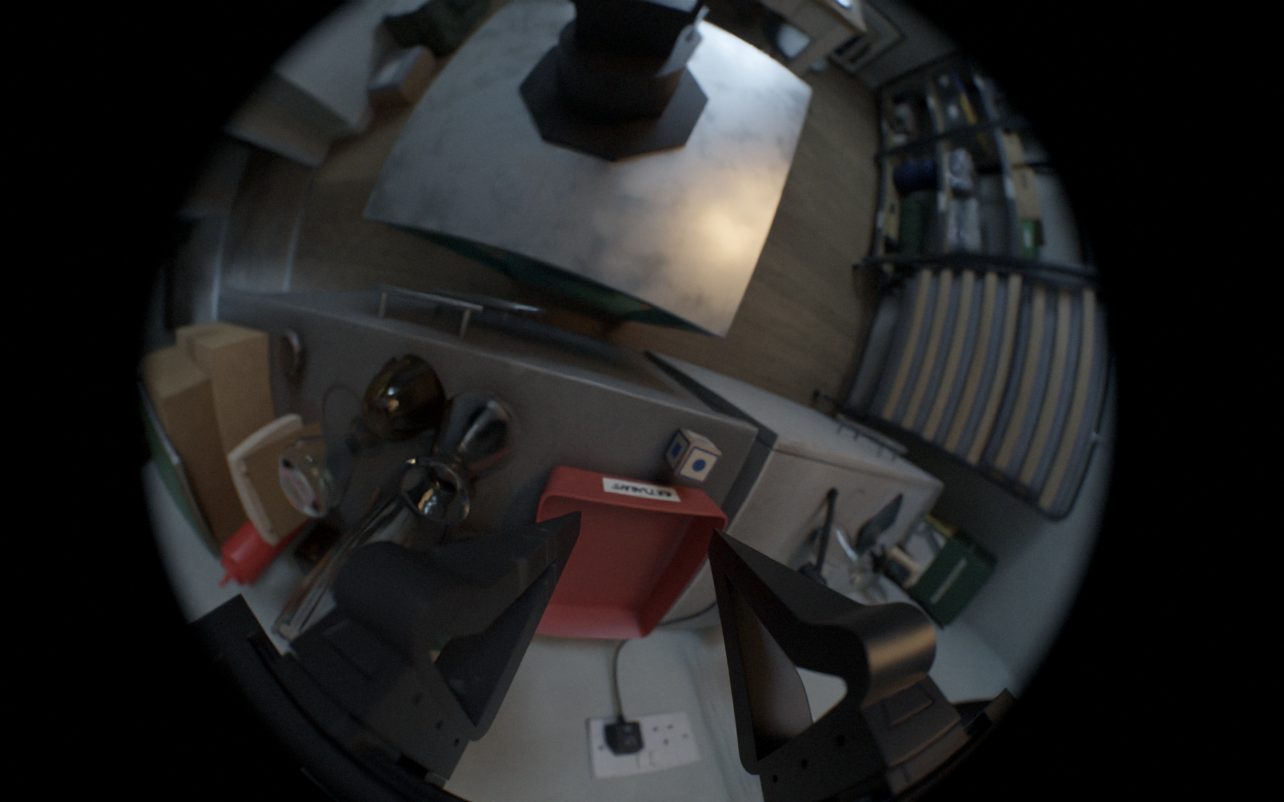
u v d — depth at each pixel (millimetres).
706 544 248
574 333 787
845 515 357
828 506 312
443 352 196
